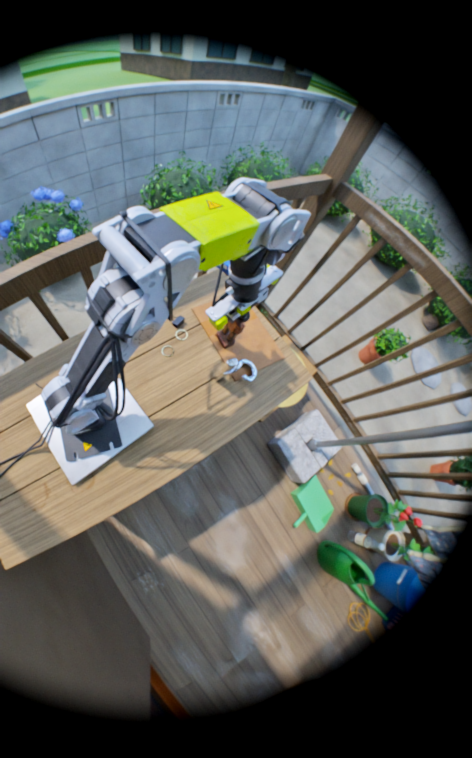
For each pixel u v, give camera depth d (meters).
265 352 0.544
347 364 1.797
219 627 0.827
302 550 0.945
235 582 0.905
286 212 0.186
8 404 0.498
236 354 0.541
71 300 1.995
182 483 1.075
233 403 0.503
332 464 1.093
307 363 1.041
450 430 0.399
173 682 0.725
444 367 0.535
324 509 1.010
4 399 0.502
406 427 1.588
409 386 1.726
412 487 1.405
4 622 0.344
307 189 0.562
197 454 0.465
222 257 0.201
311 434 1.039
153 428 0.484
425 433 0.470
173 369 0.531
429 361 1.760
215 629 0.824
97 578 0.802
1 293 0.390
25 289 0.416
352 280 2.170
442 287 0.453
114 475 0.450
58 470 0.451
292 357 0.545
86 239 0.411
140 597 0.885
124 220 0.175
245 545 0.967
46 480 0.443
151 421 0.489
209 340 0.558
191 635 0.816
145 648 0.717
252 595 0.879
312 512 0.955
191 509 1.032
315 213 0.690
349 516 0.988
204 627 0.830
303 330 1.909
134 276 0.155
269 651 0.768
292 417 1.187
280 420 1.182
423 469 1.451
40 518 0.416
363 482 1.024
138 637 0.738
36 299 0.461
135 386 0.516
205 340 0.558
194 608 0.865
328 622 0.799
